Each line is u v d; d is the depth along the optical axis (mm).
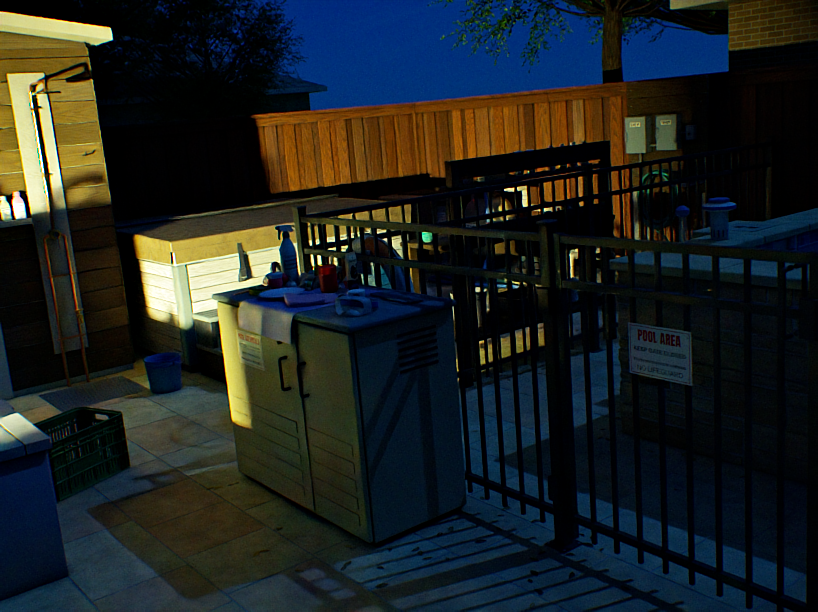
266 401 4100
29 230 6227
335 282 4080
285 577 3487
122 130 8749
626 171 8622
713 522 3633
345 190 10439
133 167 8876
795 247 5063
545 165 5864
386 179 10804
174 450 4984
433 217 5222
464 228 3648
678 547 3460
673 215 8276
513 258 10050
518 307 6071
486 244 3569
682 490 3947
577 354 6184
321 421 3732
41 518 3553
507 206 9277
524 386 5584
